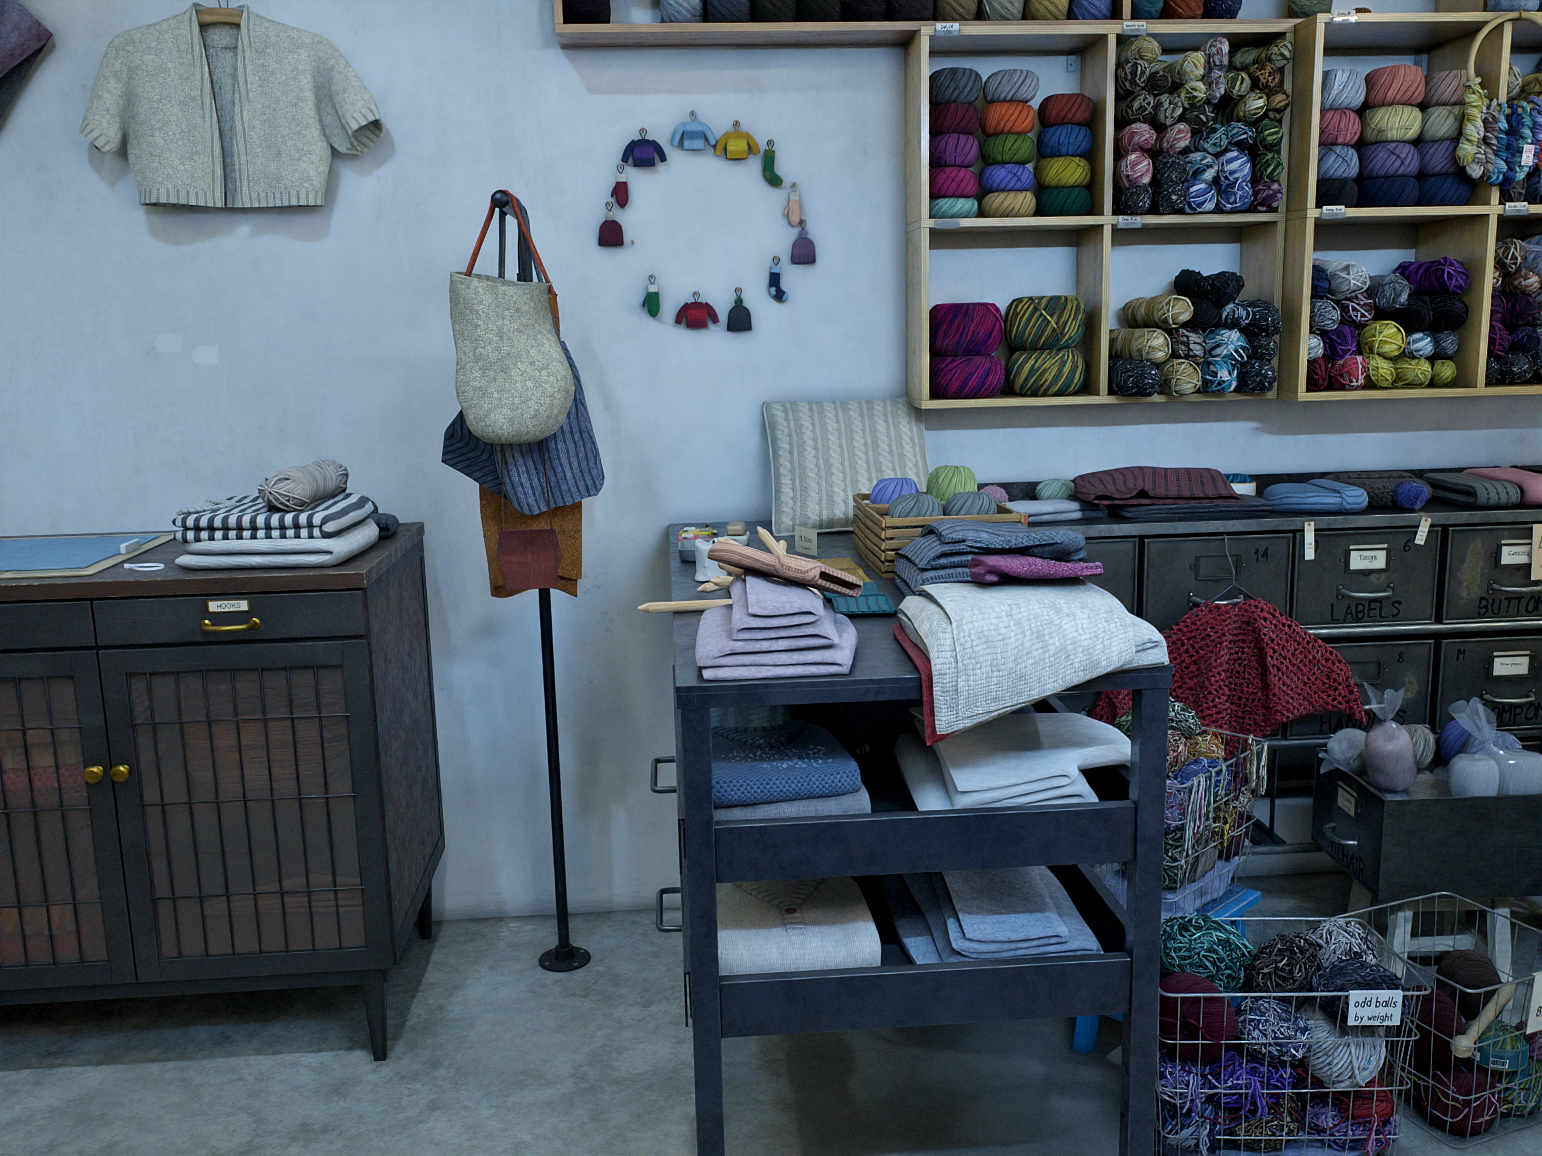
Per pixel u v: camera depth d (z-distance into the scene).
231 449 3.184
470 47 3.060
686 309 3.185
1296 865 3.602
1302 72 2.975
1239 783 2.651
